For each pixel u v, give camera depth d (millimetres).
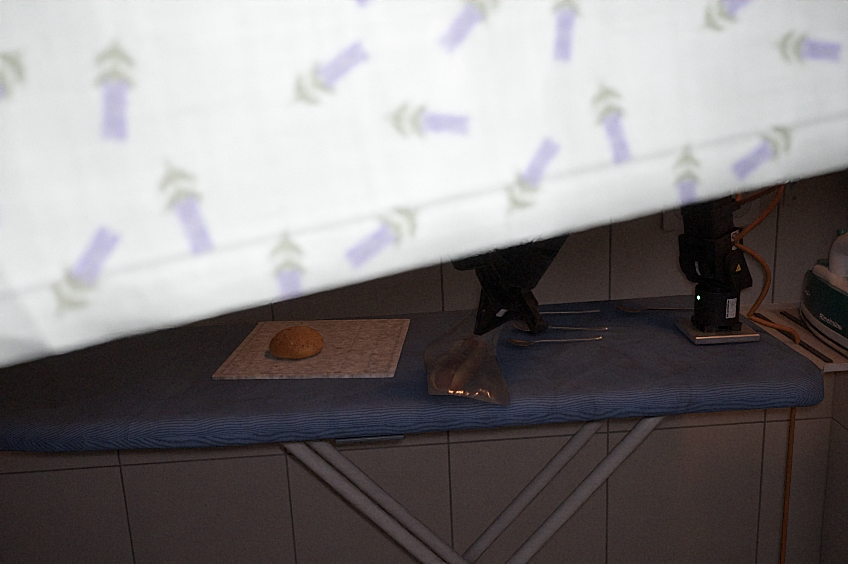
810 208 1491
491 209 173
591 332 1230
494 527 1320
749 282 1149
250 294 161
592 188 179
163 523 1568
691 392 1009
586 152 177
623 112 178
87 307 153
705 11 179
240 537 1585
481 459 1575
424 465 1571
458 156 170
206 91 154
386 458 1563
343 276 166
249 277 161
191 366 1165
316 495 1573
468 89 169
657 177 182
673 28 178
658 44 178
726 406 1014
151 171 153
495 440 1568
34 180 148
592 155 178
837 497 1594
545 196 176
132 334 1312
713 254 1110
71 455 1522
